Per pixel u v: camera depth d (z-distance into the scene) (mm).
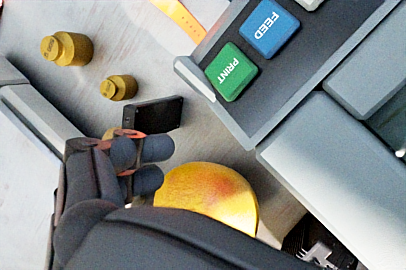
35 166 341
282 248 309
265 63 162
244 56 165
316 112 149
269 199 332
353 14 138
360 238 153
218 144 342
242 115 169
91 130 404
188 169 297
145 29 347
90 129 404
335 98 147
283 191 324
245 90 168
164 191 295
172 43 339
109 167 77
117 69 371
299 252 255
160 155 116
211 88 180
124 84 342
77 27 381
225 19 179
